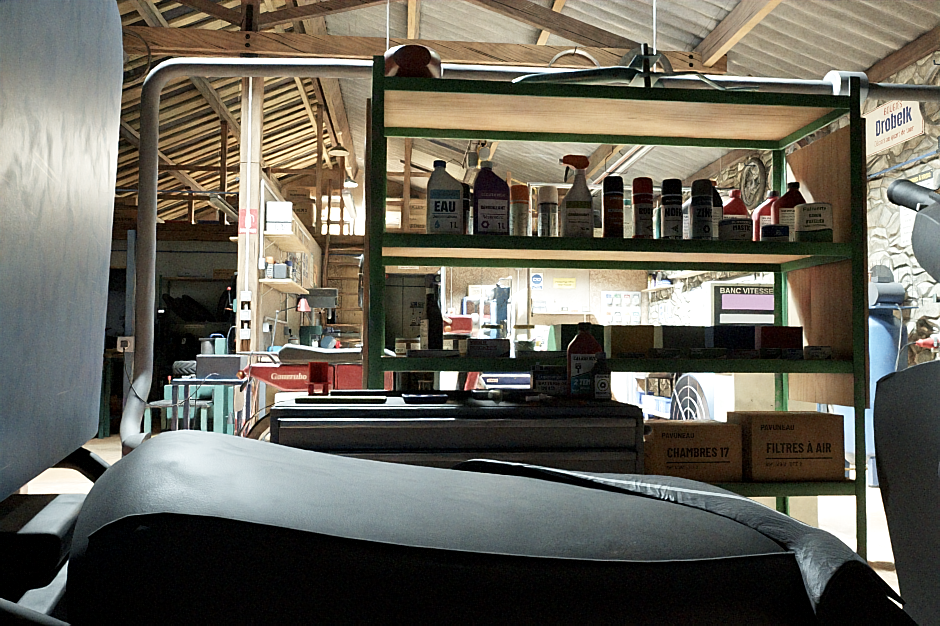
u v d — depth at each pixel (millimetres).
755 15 5551
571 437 1659
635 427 1677
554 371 1991
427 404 1677
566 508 489
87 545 351
